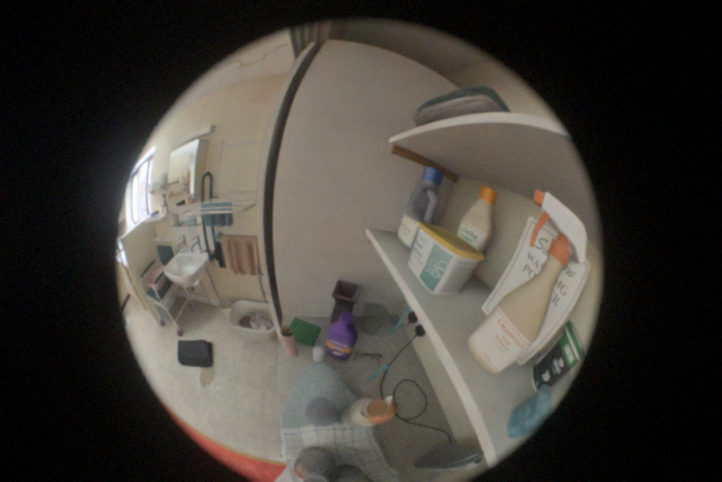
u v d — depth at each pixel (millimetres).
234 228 937
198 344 702
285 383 363
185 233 745
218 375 647
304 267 517
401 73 192
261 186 341
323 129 296
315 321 641
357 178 397
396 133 335
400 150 357
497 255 306
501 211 284
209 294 1165
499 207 289
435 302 231
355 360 519
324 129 297
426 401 372
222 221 633
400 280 279
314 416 158
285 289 549
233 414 417
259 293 1325
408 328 688
